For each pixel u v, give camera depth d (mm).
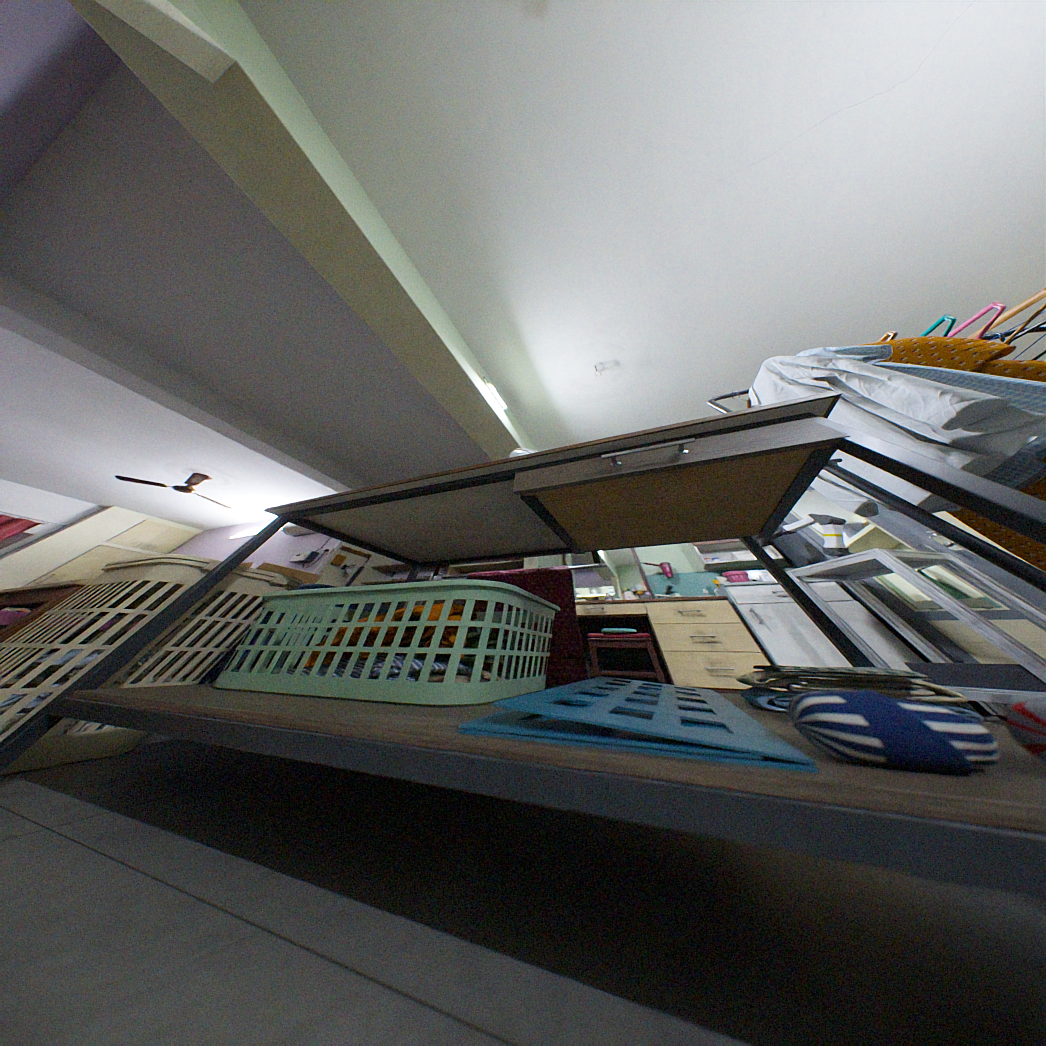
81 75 1031
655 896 228
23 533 3641
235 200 1345
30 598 804
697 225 1392
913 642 1227
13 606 892
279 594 565
